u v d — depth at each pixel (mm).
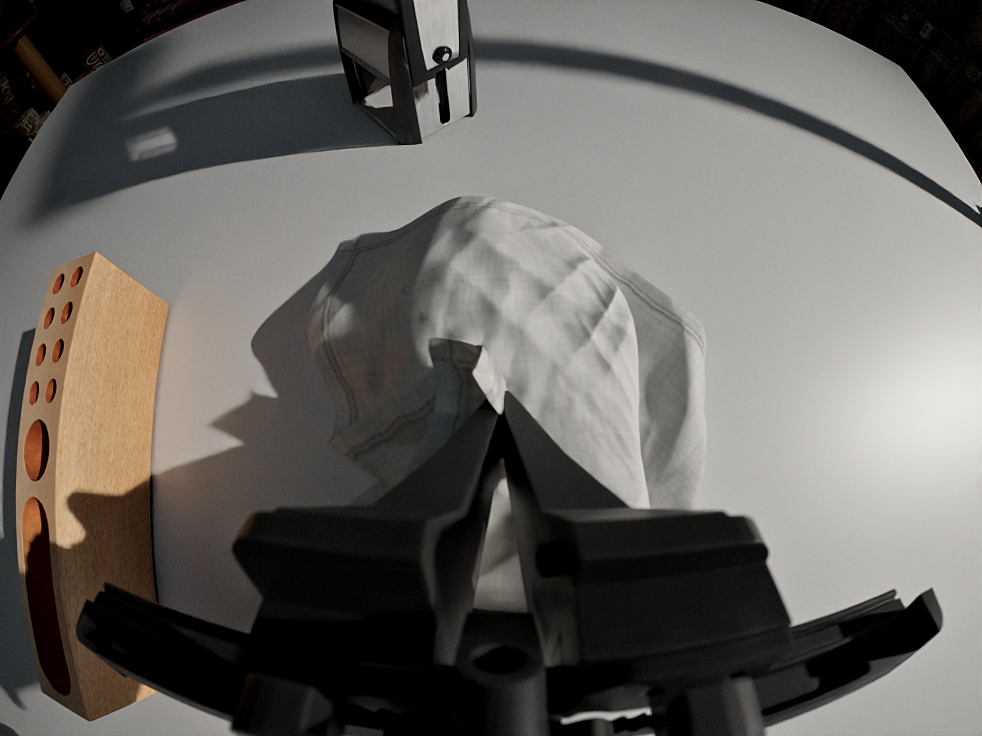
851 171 211
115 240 192
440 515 58
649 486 149
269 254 184
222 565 142
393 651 50
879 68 282
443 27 144
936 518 142
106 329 129
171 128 221
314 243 185
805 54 261
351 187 195
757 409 162
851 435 158
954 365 169
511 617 55
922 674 113
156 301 164
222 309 176
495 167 198
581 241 175
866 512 146
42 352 111
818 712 117
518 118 209
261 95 224
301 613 54
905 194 210
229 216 192
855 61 275
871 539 142
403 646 51
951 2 345
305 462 156
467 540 80
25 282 187
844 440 157
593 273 142
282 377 166
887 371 167
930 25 403
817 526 146
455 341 122
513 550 122
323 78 226
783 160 208
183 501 149
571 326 133
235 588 140
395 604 52
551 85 219
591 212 190
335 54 235
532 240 147
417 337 132
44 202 212
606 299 137
